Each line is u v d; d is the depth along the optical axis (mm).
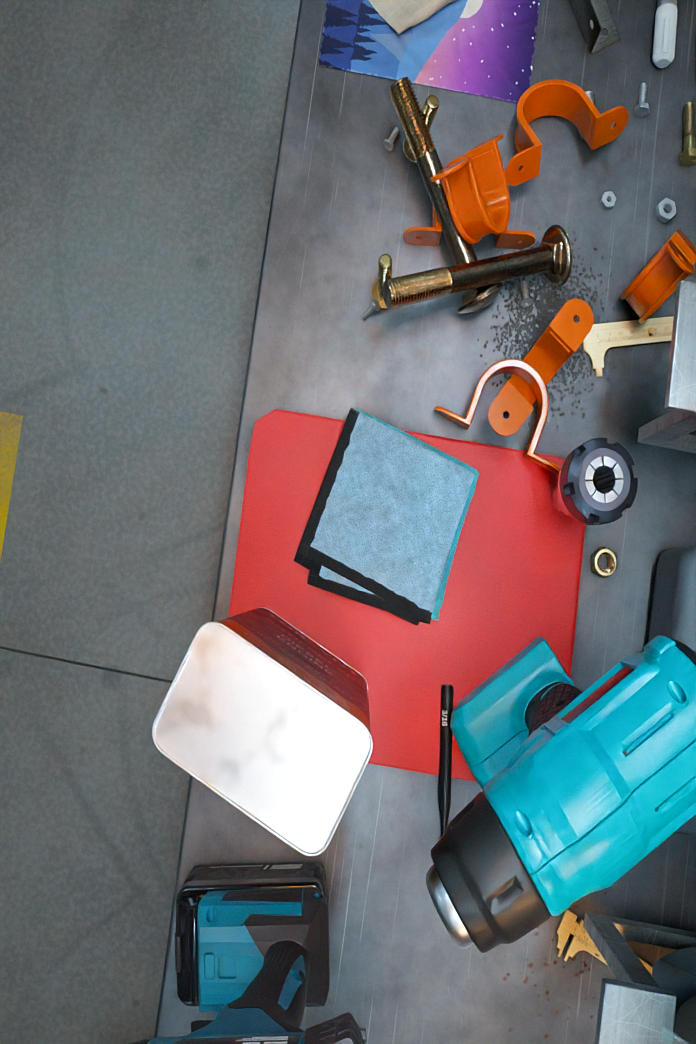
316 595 591
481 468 597
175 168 1545
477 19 622
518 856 362
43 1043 1441
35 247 1536
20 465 1509
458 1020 575
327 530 578
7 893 1458
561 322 551
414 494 579
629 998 431
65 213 1540
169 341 1523
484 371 605
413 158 608
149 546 1498
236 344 1522
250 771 379
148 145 1548
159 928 1453
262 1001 428
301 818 377
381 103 619
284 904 520
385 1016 575
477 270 559
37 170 1546
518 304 608
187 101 1554
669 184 614
